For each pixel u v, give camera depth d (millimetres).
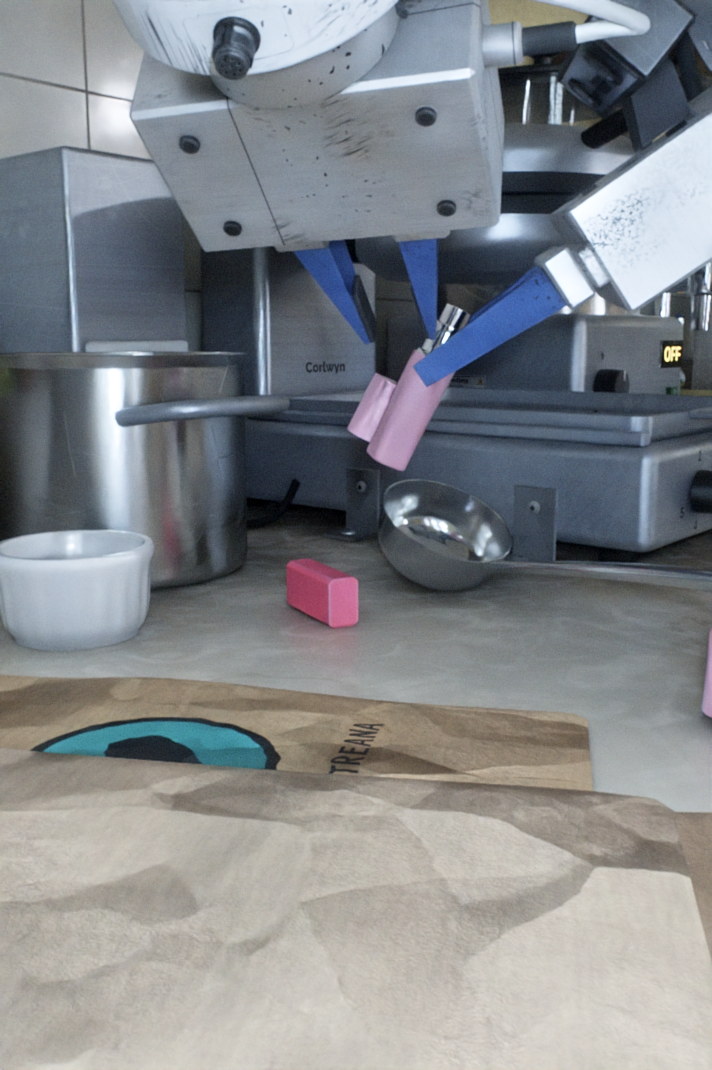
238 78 243
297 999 193
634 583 544
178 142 306
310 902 224
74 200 660
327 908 222
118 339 699
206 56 252
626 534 559
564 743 323
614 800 272
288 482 720
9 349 721
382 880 233
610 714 355
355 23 248
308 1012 190
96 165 669
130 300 702
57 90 789
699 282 923
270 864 240
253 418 746
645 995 193
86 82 808
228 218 335
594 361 920
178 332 738
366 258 705
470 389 889
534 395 850
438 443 633
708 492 577
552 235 629
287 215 331
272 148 304
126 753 311
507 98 980
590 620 473
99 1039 183
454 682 388
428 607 496
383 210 324
